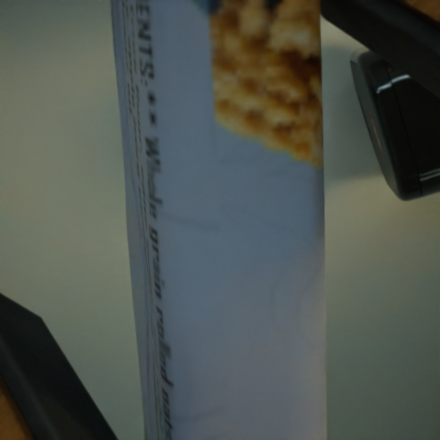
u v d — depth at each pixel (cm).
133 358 41.3
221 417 9.1
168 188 8.5
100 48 38.6
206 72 8.1
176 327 8.8
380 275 40.4
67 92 39.0
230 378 9.0
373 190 39.7
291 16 8.1
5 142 39.4
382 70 33.5
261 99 8.3
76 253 40.4
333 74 38.7
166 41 8.1
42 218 40.1
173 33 8.0
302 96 8.3
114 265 40.4
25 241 40.3
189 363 8.9
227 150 8.4
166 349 9.0
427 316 40.7
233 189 8.5
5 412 9.0
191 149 8.4
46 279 40.6
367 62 33.8
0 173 39.7
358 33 10.3
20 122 39.3
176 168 8.4
